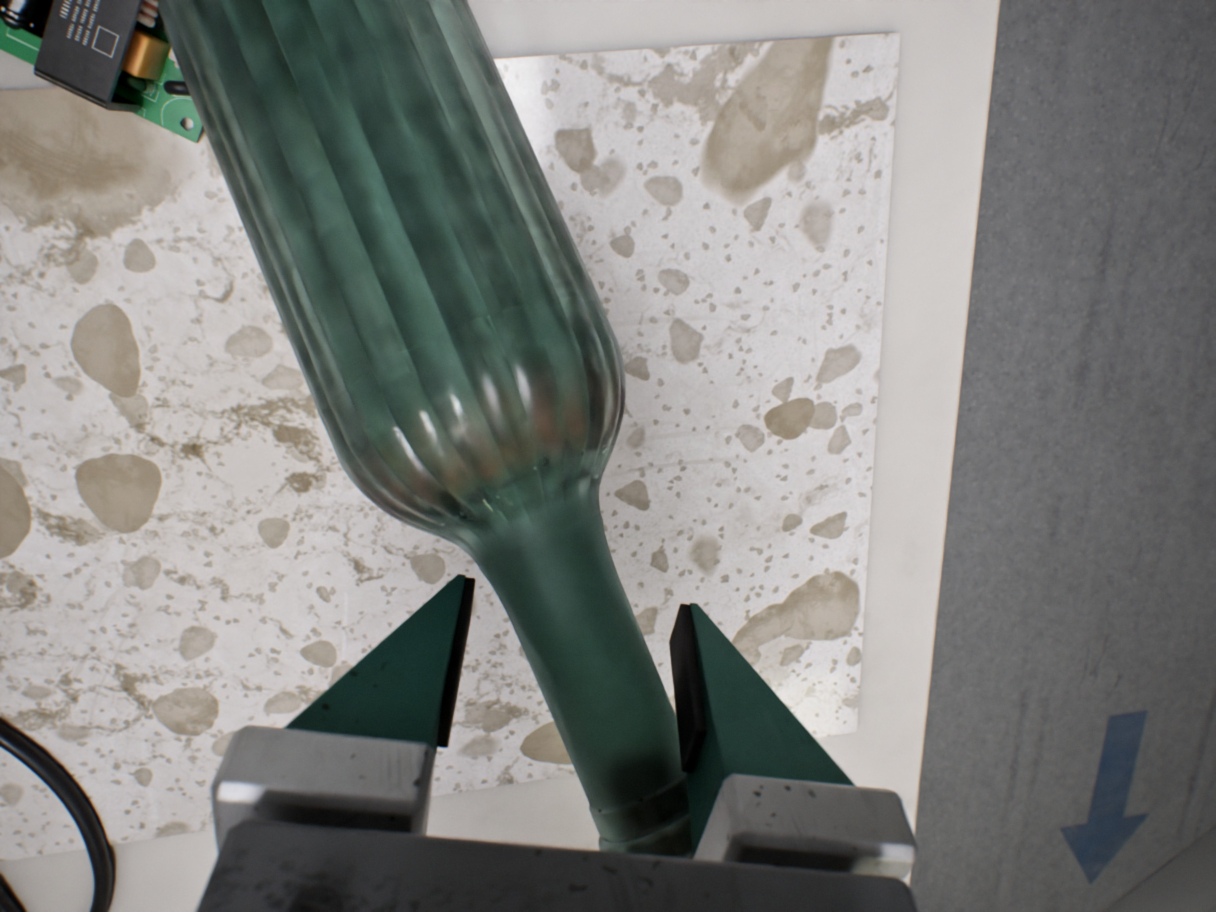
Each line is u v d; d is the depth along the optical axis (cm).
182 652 29.0
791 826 12.2
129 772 30.6
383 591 29.2
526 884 10.4
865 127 25.4
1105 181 121.4
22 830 30.9
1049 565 146.7
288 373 25.8
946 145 26.2
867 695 34.3
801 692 33.4
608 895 10.5
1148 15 113.4
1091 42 113.7
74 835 31.3
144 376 25.3
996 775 164.6
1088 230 124.0
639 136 24.6
